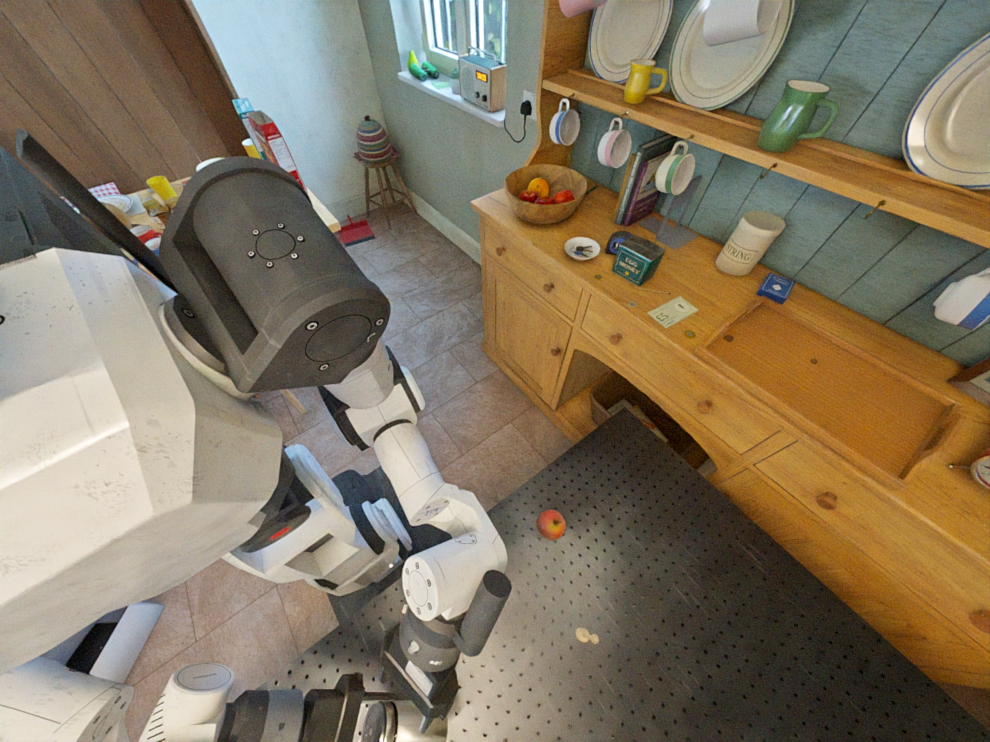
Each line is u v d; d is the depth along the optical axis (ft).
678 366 2.919
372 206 9.471
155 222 4.550
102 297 0.690
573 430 5.159
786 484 2.649
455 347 6.541
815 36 2.319
